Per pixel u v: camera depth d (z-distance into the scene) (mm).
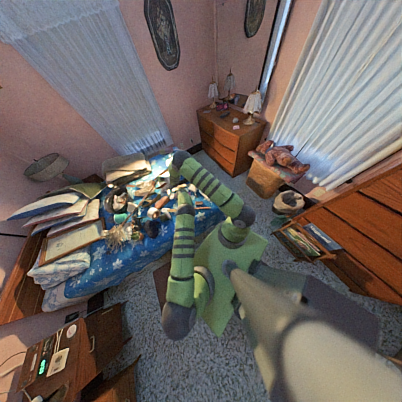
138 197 1336
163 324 319
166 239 1015
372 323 163
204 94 1810
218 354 1005
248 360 953
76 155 1621
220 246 601
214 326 450
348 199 712
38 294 928
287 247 1235
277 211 1469
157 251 1090
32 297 894
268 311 79
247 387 887
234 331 1057
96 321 941
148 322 1216
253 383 892
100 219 1234
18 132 1236
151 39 1195
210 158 2417
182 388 946
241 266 537
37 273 874
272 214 1552
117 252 1023
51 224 1021
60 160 1384
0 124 1148
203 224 1146
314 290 192
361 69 636
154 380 996
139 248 1000
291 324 61
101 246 1087
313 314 62
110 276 1000
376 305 972
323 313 177
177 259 388
